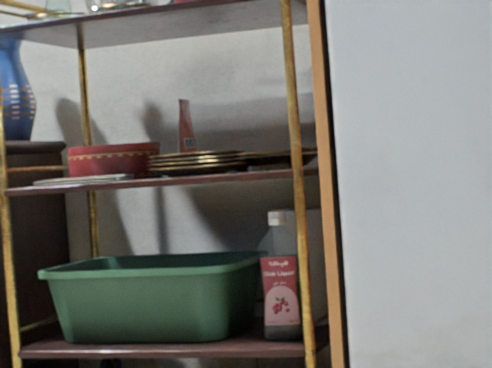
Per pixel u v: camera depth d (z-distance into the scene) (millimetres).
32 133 2498
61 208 2431
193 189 2378
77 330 2020
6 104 2315
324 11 1788
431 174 1690
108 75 2431
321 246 2068
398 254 1712
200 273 1906
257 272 2123
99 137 2444
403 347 1715
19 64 2361
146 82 2403
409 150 1699
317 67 1756
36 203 2320
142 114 2409
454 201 1680
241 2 1826
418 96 1691
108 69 2430
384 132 1711
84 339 2019
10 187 2217
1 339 2141
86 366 2460
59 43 2199
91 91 2446
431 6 1678
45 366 2308
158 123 2398
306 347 1812
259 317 2230
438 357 1698
